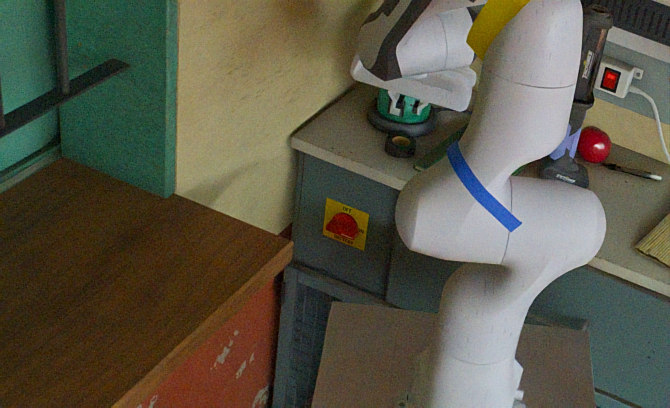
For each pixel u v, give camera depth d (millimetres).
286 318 2050
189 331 1343
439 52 1542
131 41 1420
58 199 1484
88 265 1394
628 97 2015
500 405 1368
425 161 1855
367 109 1969
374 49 1502
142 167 1526
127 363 1276
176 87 1462
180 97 1481
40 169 1529
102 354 1278
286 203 1944
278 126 1800
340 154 1830
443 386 1354
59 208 1470
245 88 1645
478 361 1344
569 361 1597
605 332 1832
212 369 1903
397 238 1868
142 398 1273
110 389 1239
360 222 1901
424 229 1218
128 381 1255
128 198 1522
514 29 1150
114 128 1505
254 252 1494
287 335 2072
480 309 1302
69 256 1399
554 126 1201
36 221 1438
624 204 1920
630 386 1874
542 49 1152
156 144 1496
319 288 1985
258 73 1667
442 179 1220
